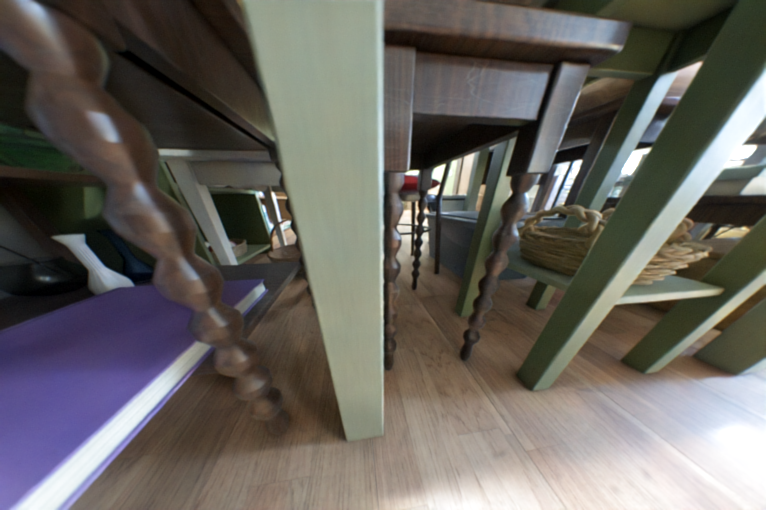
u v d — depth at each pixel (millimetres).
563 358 272
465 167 3025
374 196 101
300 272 798
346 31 71
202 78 159
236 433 260
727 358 344
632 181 181
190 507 197
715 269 265
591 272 219
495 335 443
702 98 143
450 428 264
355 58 75
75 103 82
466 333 342
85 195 506
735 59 130
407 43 141
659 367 336
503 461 230
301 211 100
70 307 238
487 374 345
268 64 72
